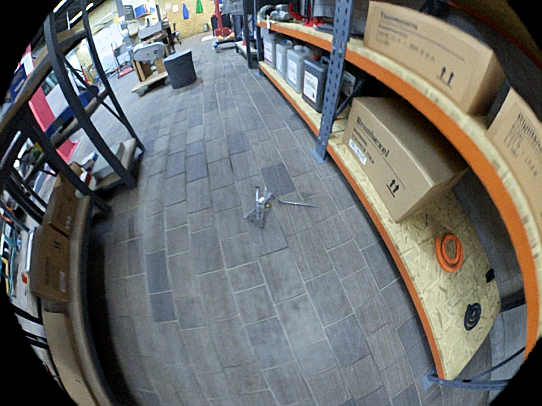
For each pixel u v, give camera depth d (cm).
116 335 38.4
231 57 198.4
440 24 15.8
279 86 112.9
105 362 26.8
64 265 32.1
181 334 45.9
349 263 61.9
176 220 71.1
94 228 65.6
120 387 21.1
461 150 23.3
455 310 34.7
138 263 59.1
